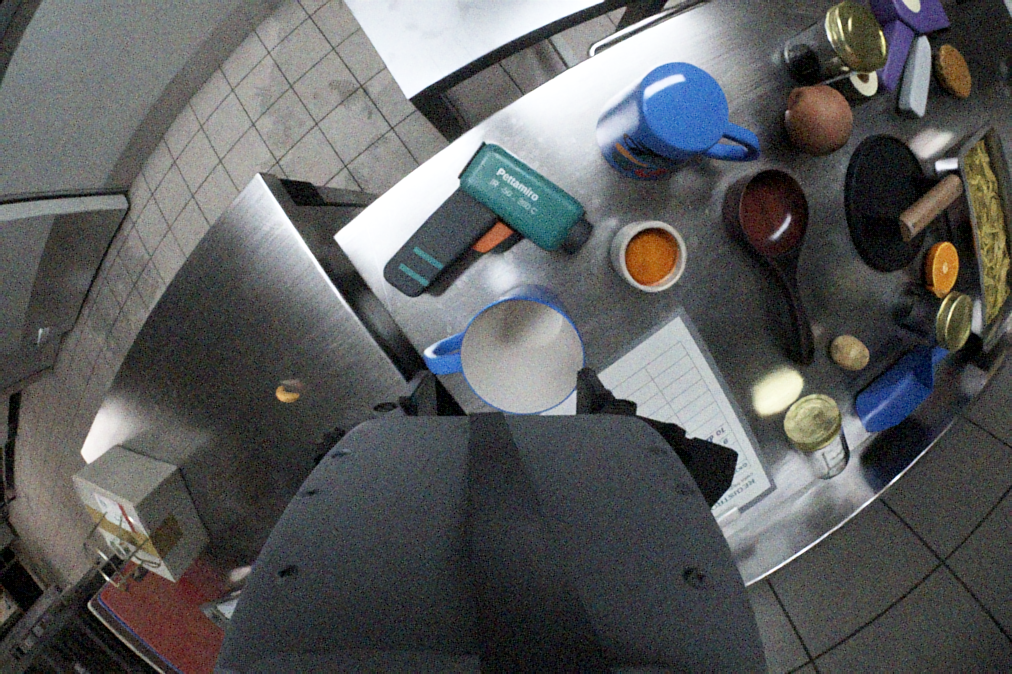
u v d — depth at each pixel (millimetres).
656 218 348
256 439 413
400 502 71
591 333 384
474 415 122
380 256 365
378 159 1138
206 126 1078
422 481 79
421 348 392
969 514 234
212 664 546
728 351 386
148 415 415
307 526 64
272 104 1069
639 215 348
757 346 384
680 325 374
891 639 212
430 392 181
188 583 639
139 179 1127
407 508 69
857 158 302
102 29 466
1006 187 240
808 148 282
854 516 356
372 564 53
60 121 570
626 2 395
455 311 380
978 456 269
